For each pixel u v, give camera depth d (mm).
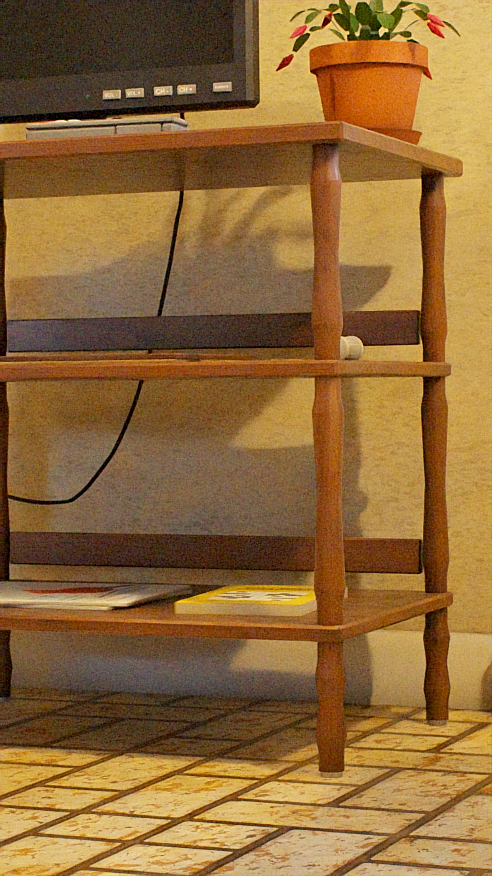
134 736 2361
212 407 2656
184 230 2664
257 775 2116
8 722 2471
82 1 2355
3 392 2625
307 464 2609
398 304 2558
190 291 2663
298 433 2612
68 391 2733
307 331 2468
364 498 2581
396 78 2280
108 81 2346
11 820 1909
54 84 2372
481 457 2523
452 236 2530
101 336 2571
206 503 2662
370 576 2581
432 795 2004
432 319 2399
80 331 2582
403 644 2555
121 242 2698
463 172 2523
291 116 2605
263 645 2624
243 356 2369
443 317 2403
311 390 2604
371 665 2570
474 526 2529
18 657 2756
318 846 1787
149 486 2692
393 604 2289
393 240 2559
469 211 2522
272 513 2628
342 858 1741
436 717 2411
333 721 2092
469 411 2528
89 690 2718
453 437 2536
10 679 2642
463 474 2532
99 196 2709
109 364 2174
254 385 2633
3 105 2397
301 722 2447
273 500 2627
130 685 2695
